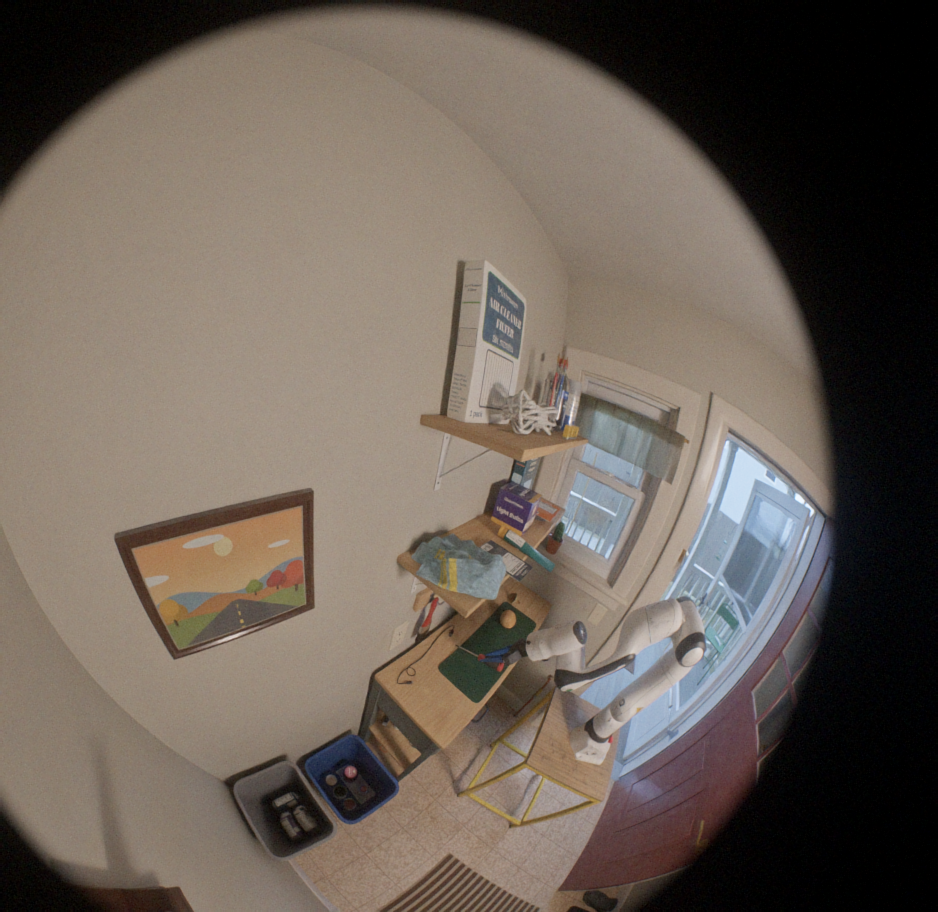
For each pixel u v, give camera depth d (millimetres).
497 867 464
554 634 584
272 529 387
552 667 1197
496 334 454
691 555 1506
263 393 314
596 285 673
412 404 484
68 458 175
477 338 424
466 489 744
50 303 90
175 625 329
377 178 239
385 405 446
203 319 228
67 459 174
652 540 721
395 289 358
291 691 615
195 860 140
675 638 330
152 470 257
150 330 194
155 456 254
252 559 383
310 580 472
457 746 1226
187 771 409
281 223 219
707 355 350
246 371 288
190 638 355
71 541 199
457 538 691
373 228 286
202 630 366
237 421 307
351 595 598
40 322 90
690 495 549
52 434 151
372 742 1188
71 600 208
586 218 351
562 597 1143
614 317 668
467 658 913
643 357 622
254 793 677
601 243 422
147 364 208
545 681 1235
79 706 167
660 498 679
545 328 740
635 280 483
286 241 236
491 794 905
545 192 338
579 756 543
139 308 174
